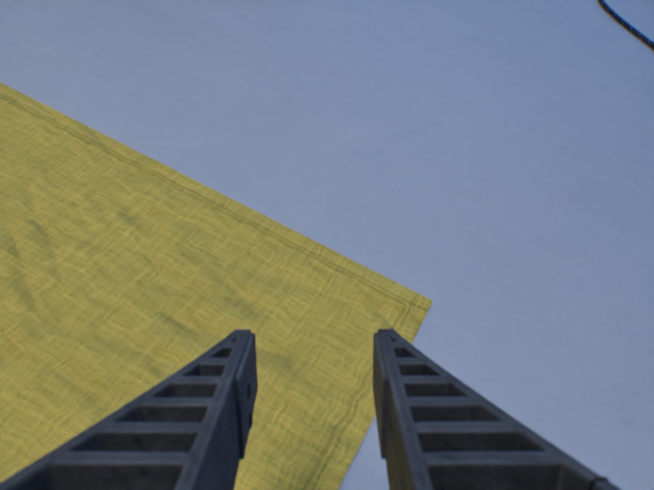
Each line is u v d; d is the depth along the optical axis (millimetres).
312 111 388
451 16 531
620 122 453
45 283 257
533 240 339
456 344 277
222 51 419
